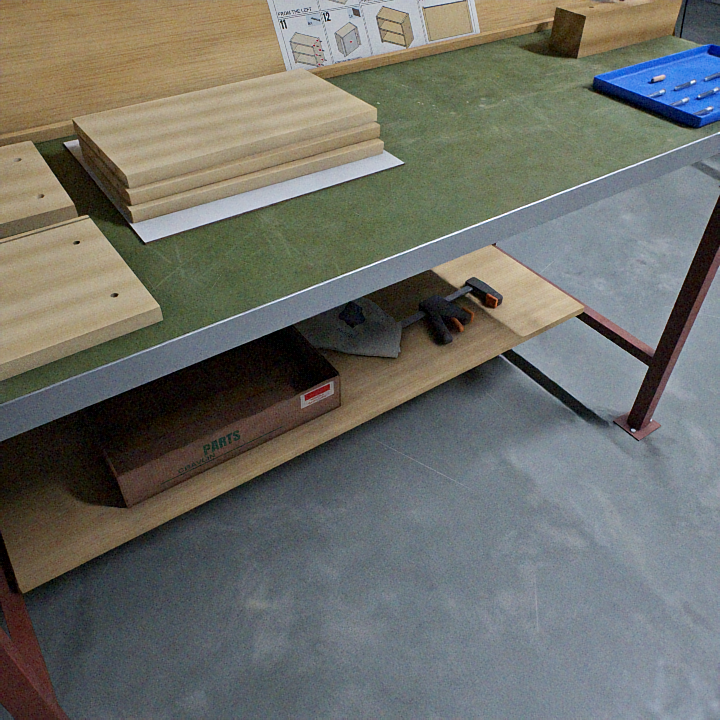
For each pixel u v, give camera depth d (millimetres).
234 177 787
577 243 2335
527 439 1650
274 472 1562
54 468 1261
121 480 1145
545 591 1346
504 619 1300
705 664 1241
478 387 1786
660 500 1518
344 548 1413
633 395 1771
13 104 889
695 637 1279
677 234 2390
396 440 1641
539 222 818
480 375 1821
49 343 564
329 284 668
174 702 1177
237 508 1485
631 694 1198
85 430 1333
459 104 1018
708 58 1189
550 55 1198
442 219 759
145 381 601
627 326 1991
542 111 1002
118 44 943
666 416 1716
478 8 1247
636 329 1981
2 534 1152
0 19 868
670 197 2596
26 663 854
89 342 581
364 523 1460
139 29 955
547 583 1359
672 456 1616
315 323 1564
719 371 1847
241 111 855
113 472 1144
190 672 1216
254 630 1277
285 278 667
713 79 1108
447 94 1048
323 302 677
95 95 938
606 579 1368
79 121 824
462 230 742
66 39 910
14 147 846
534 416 1709
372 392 1426
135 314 595
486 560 1397
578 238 2360
